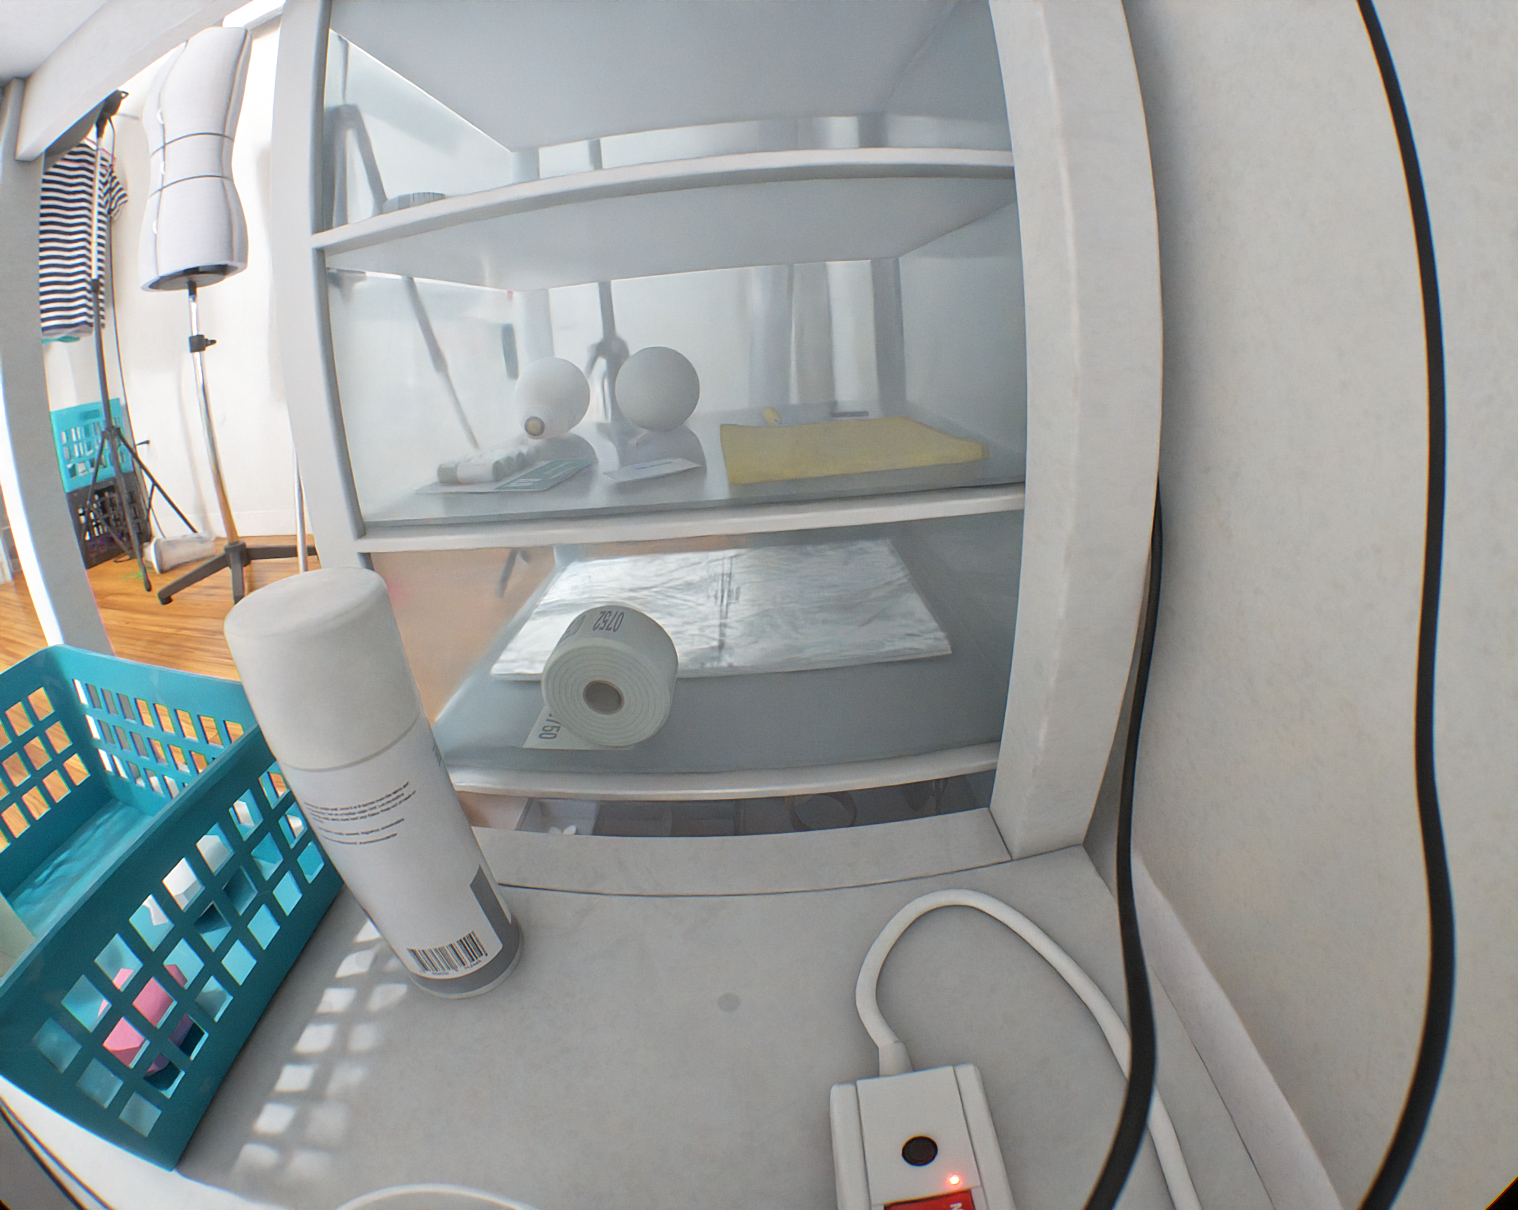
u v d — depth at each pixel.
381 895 0.166
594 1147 0.121
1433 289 0.075
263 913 0.200
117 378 1.438
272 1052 0.125
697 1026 0.181
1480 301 0.074
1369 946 0.082
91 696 0.235
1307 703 0.146
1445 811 0.074
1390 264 0.105
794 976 0.205
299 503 0.821
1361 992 0.076
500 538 0.289
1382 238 0.106
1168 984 0.185
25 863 0.138
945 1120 0.110
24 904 0.115
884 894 0.247
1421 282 0.078
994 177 0.271
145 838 0.116
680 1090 0.150
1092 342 0.197
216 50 0.815
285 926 0.180
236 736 0.583
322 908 0.212
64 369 1.423
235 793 0.174
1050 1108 0.118
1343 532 0.136
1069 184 0.184
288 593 0.172
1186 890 0.195
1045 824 0.248
